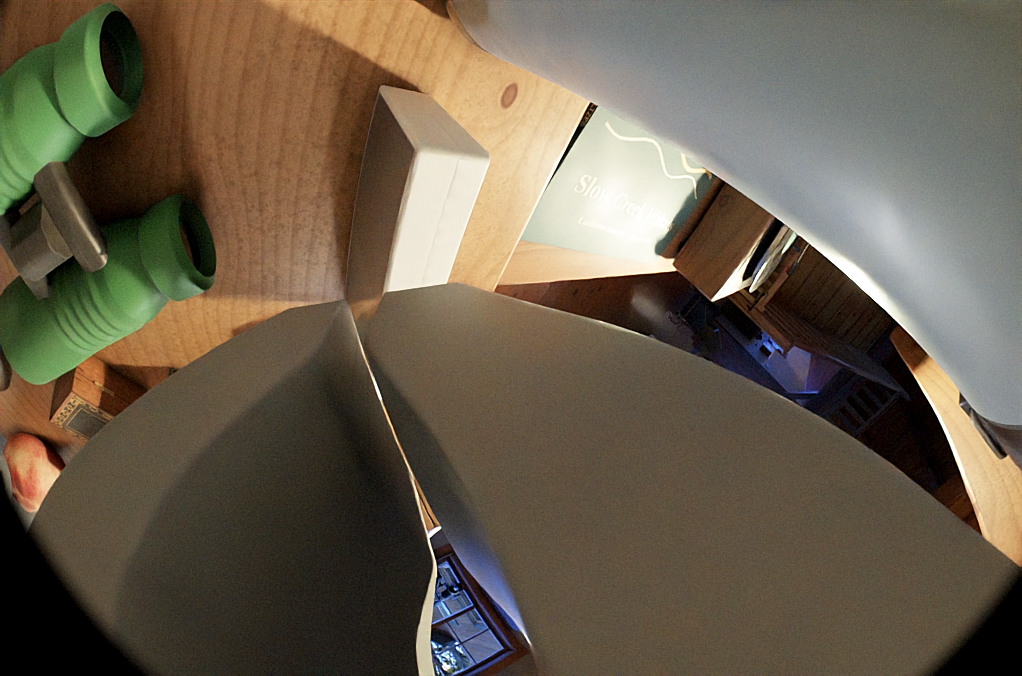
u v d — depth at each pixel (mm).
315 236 151
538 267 368
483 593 2081
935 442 2644
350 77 118
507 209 218
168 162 85
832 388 3892
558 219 324
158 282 73
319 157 130
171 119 78
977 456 85
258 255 136
